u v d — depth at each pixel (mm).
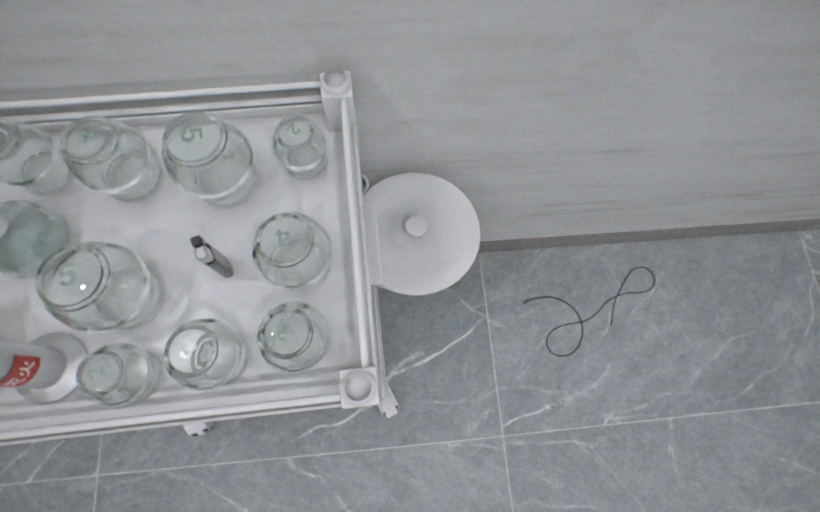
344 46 496
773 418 1213
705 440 1187
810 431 1208
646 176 907
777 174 955
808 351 1272
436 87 579
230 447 1121
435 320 1240
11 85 505
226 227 511
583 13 479
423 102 608
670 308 1286
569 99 629
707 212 1160
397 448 1142
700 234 1323
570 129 707
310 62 515
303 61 512
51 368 431
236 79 530
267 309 487
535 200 980
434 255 700
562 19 485
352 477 1117
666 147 793
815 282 1333
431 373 1200
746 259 1342
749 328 1282
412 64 534
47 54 467
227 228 511
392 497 1109
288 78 537
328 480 1112
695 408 1210
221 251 503
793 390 1238
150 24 443
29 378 409
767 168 920
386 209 718
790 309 1305
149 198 516
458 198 730
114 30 446
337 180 535
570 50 533
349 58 515
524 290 1278
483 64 544
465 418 1172
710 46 546
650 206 1079
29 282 481
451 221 718
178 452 1112
